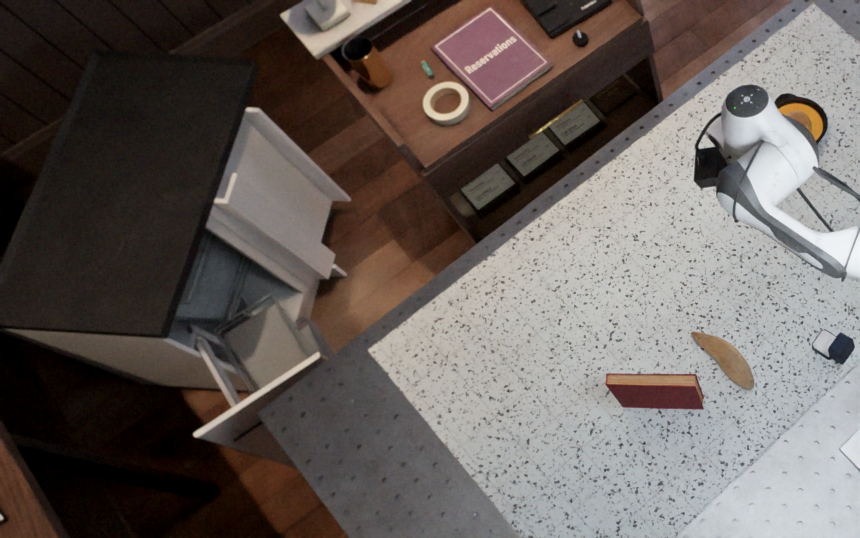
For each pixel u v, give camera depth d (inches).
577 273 83.16
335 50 84.68
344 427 77.59
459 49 84.01
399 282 115.46
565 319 81.43
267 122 97.59
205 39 123.65
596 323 81.31
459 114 81.07
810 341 80.84
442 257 116.85
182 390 109.78
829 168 87.64
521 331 80.95
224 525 103.74
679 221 85.30
